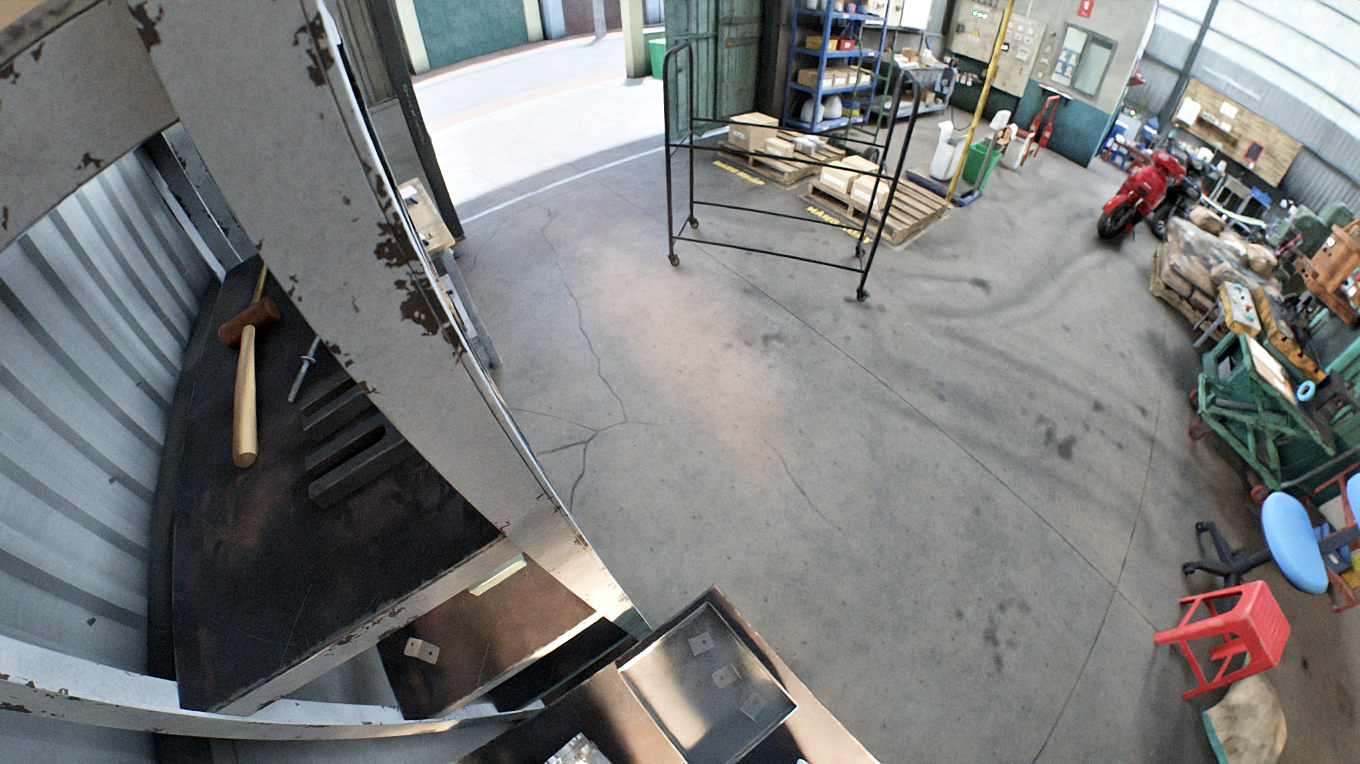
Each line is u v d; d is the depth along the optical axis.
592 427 1.889
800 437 1.833
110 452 0.349
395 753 0.523
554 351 2.196
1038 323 2.302
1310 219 1.666
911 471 1.696
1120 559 1.295
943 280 2.568
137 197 0.546
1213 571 1.052
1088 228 3.269
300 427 0.362
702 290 2.491
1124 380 1.967
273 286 0.544
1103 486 1.540
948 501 1.591
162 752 0.194
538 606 0.610
